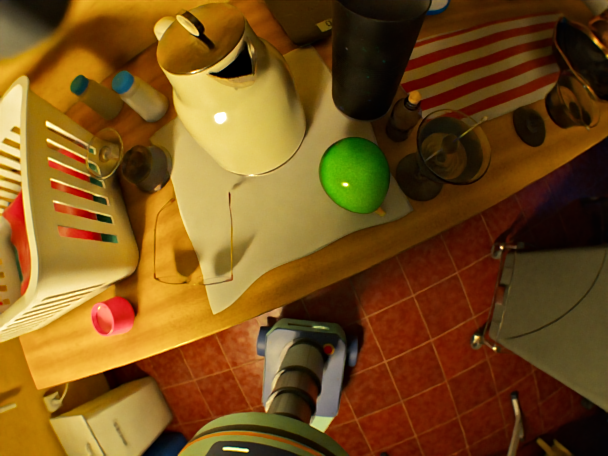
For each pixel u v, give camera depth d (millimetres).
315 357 902
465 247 1164
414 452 1110
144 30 430
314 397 676
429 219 361
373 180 291
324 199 387
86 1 303
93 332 439
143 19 404
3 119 280
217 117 252
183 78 203
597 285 473
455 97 363
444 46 370
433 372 1141
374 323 1209
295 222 391
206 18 197
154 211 431
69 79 432
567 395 968
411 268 1201
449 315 1153
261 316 1297
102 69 462
